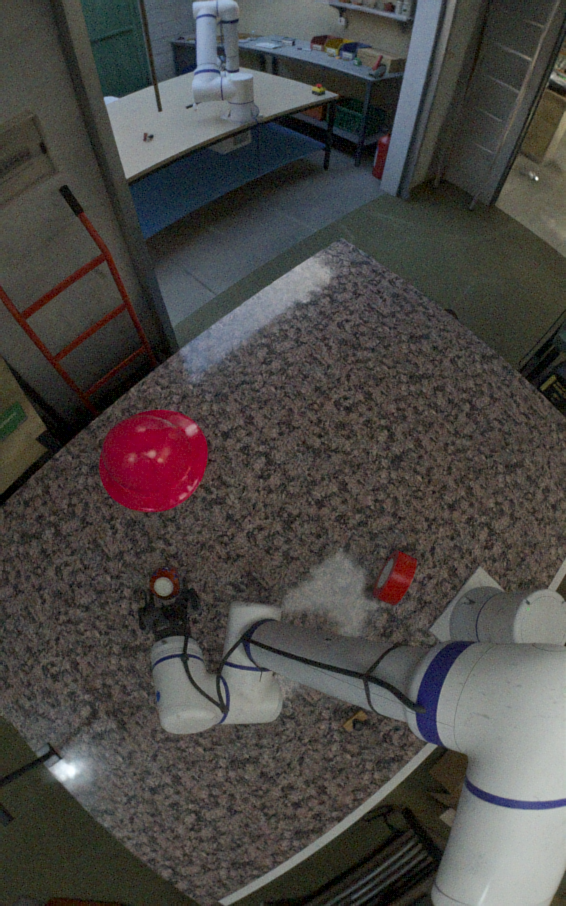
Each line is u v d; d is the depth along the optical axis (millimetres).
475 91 1980
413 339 1240
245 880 648
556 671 223
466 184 2720
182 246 2435
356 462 1089
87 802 728
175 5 2524
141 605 948
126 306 1360
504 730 218
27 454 1091
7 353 1347
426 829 1105
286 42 2355
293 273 1339
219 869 663
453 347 1233
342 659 436
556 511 1029
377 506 1045
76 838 1171
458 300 2283
